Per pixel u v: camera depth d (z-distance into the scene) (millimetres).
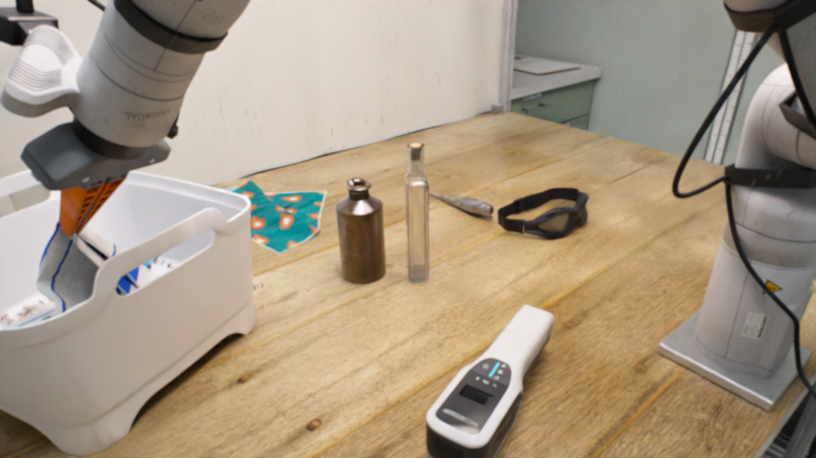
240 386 605
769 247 526
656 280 788
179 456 521
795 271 528
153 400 587
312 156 1287
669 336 652
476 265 833
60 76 389
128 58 364
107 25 359
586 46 2088
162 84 384
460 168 1211
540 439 533
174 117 427
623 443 528
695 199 1043
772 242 523
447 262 842
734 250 558
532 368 625
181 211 723
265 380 613
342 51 1234
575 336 676
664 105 1920
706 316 611
